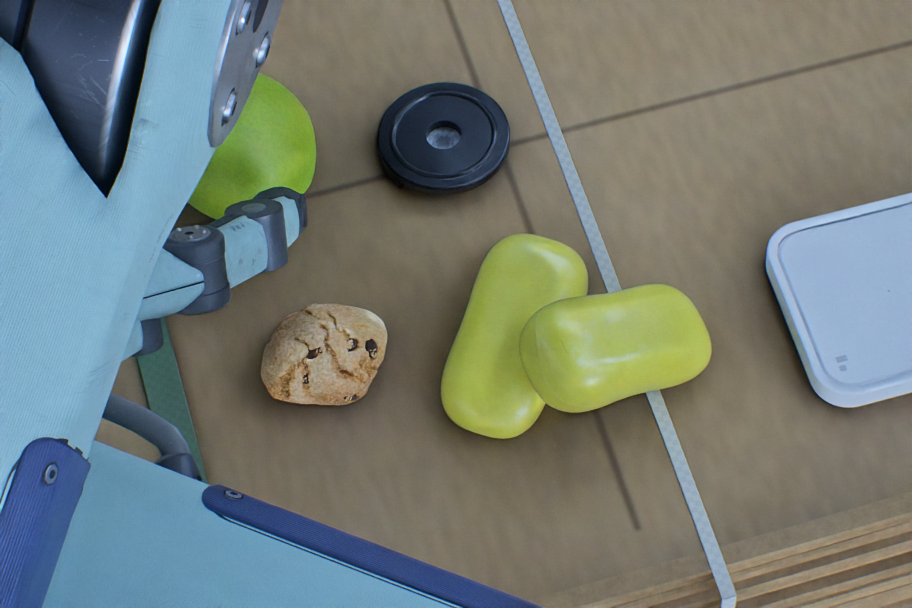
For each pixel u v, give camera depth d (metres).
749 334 1.038
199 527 0.490
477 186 1.079
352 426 1.024
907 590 1.046
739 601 1.018
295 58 1.129
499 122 1.091
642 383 0.988
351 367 1.010
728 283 1.052
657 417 1.018
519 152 1.094
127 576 0.476
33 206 0.402
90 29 0.397
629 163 1.088
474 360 1.005
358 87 1.118
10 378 0.402
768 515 0.992
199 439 1.024
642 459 1.008
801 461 1.004
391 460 1.014
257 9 0.440
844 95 1.102
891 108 1.097
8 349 0.401
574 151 1.093
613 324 0.984
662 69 1.115
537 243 1.025
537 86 1.112
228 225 0.966
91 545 0.481
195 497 0.498
